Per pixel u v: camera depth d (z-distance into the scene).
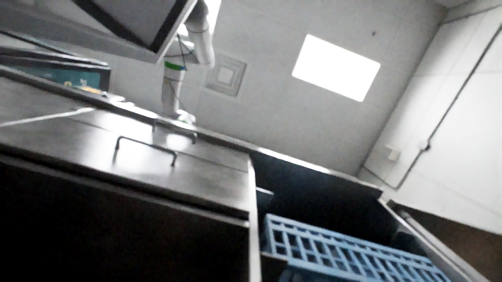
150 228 0.396
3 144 0.361
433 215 0.846
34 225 0.387
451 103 2.219
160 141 0.599
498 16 2.049
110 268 0.426
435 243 0.667
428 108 2.490
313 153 3.254
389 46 2.774
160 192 0.399
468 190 1.843
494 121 1.815
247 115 3.031
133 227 0.394
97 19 0.596
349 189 0.842
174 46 1.118
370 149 3.245
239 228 0.401
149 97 2.915
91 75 1.507
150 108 2.965
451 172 2.024
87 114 0.603
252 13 2.611
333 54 2.783
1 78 0.640
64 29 0.318
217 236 0.406
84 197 0.370
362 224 0.872
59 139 0.430
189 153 0.588
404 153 2.624
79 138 0.461
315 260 0.415
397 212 0.828
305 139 3.175
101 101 0.705
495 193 1.660
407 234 0.643
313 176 0.819
